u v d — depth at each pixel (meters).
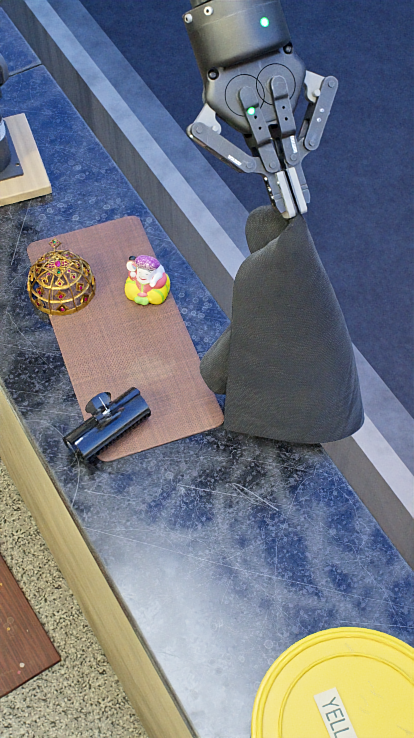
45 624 1.840
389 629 0.912
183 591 0.933
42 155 1.233
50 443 1.017
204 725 0.868
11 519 1.952
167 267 1.138
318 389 0.953
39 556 1.911
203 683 0.887
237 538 0.960
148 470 1.000
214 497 0.984
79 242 1.156
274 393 0.951
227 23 0.749
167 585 0.936
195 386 1.050
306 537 0.960
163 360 1.068
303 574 0.941
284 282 0.850
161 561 0.949
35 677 1.788
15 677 1.776
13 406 1.043
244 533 0.963
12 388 1.053
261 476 0.996
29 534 1.935
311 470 0.999
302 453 1.009
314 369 0.933
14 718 1.750
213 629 0.913
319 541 0.958
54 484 1.005
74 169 1.220
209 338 1.085
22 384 1.055
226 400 0.971
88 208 1.186
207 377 0.982
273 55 0.782
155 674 1.148
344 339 0.938
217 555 0.951
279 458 1.006
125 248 1.151
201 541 0.959
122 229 1.166
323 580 0.937
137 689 1.488
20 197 1.186
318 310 0.884
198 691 0.883
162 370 1.061
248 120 0.782
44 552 1.915
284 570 0.943
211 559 0.949
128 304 1.108
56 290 1.119
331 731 0.815
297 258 0.833
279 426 0.984
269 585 0.935
